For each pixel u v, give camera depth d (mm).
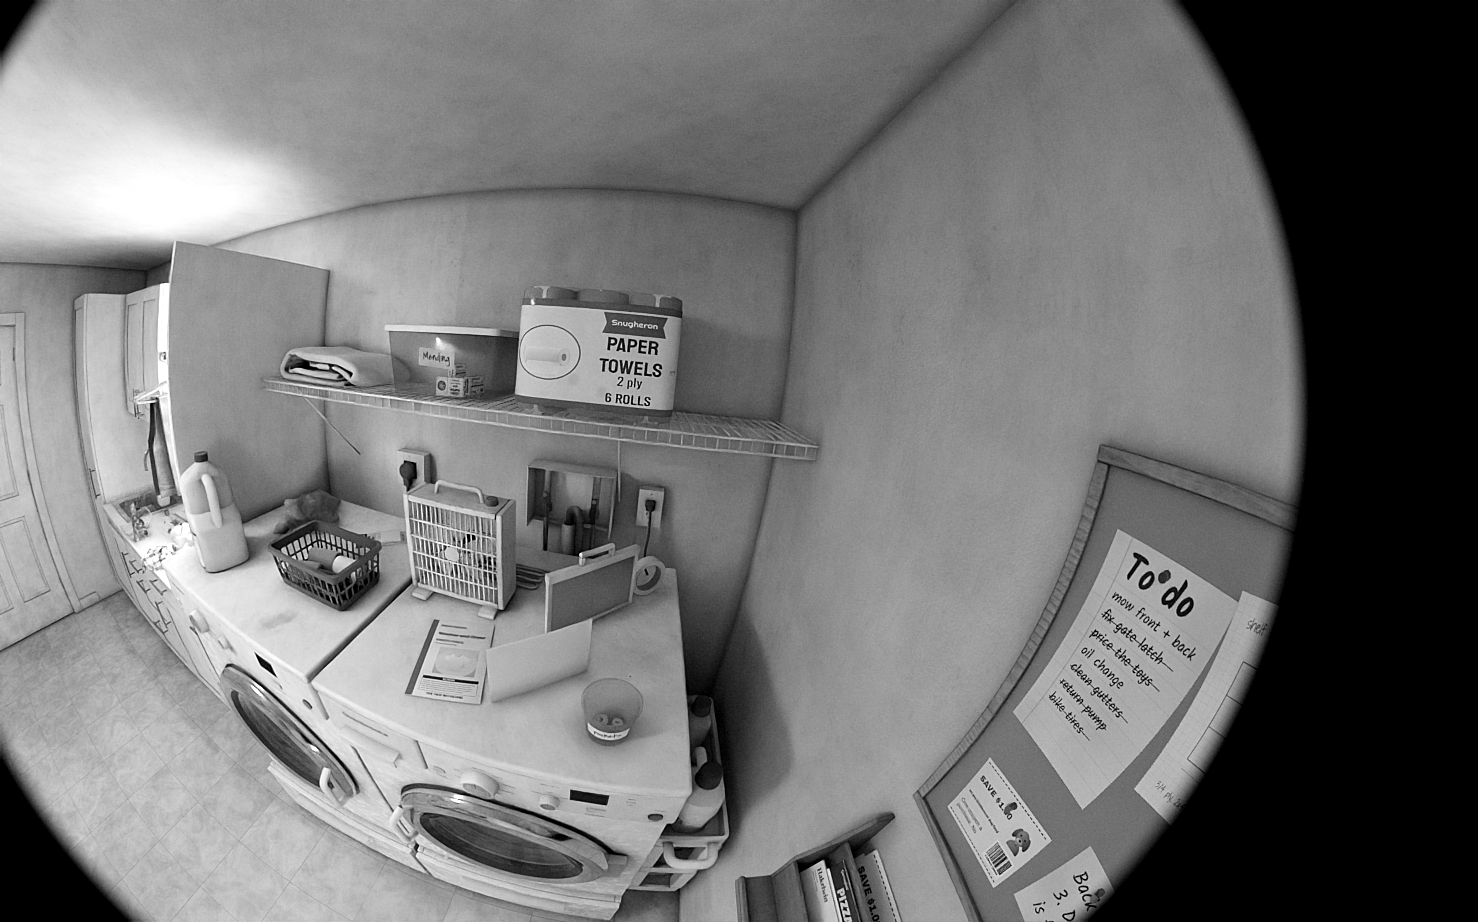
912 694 300
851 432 625
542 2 326
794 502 853
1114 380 129
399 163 803
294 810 644
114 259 927
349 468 1242
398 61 413
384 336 1148
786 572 818
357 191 953
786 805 443
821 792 373
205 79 268
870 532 510
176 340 578
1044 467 205
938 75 285
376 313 1141
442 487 813
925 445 408
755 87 467
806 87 431
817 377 804
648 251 1017
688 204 984
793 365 966
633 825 431
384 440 1202
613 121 642
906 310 467
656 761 421
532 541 1181
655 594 895
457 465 1176
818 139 569
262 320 878
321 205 1022
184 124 347
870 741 333
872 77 353
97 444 893
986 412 297
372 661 528
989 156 246
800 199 861
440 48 401
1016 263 241
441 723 441
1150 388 91
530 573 917
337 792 509
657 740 463
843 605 537
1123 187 85
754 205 961
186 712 746
